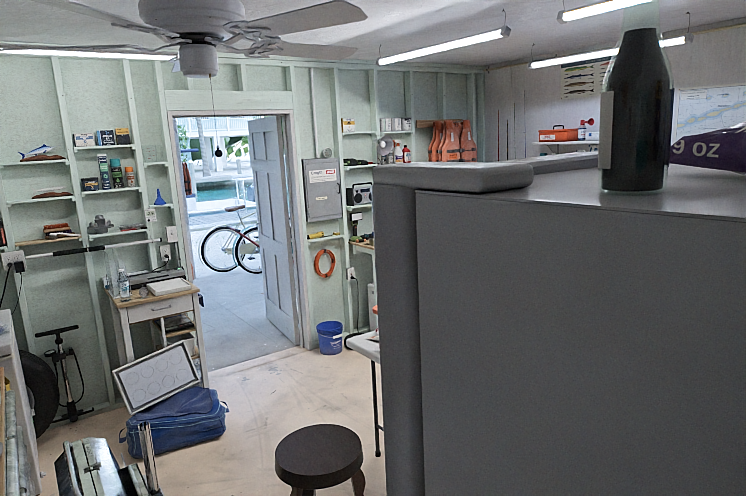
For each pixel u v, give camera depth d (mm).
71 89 3367
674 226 353
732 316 333
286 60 4099
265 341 4854
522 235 461
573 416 447
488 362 522
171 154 3694
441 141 4852
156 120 3687
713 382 348
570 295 430
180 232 3807
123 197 3636
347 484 2792
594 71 4371
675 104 3894
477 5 2775
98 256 3598
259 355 4542
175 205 3760
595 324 415
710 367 349
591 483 443
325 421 3427
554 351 453
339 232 4622
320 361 4357
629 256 383
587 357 426
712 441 355
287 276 4628
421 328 604
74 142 3388
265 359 4452
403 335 636
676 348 365
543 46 4274
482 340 524
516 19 3176
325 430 2551
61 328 3463
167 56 3047
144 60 3522
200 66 1560
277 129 4308
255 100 3989
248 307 5884
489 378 525
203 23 1484
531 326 469
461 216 520
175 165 3720
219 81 3900
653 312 375
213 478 2898
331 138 4518
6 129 3202
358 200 4607
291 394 3815
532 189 525
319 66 4257
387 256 637
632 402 399
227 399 3787
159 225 3801
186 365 3462
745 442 338
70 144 3332
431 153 4930
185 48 1548
